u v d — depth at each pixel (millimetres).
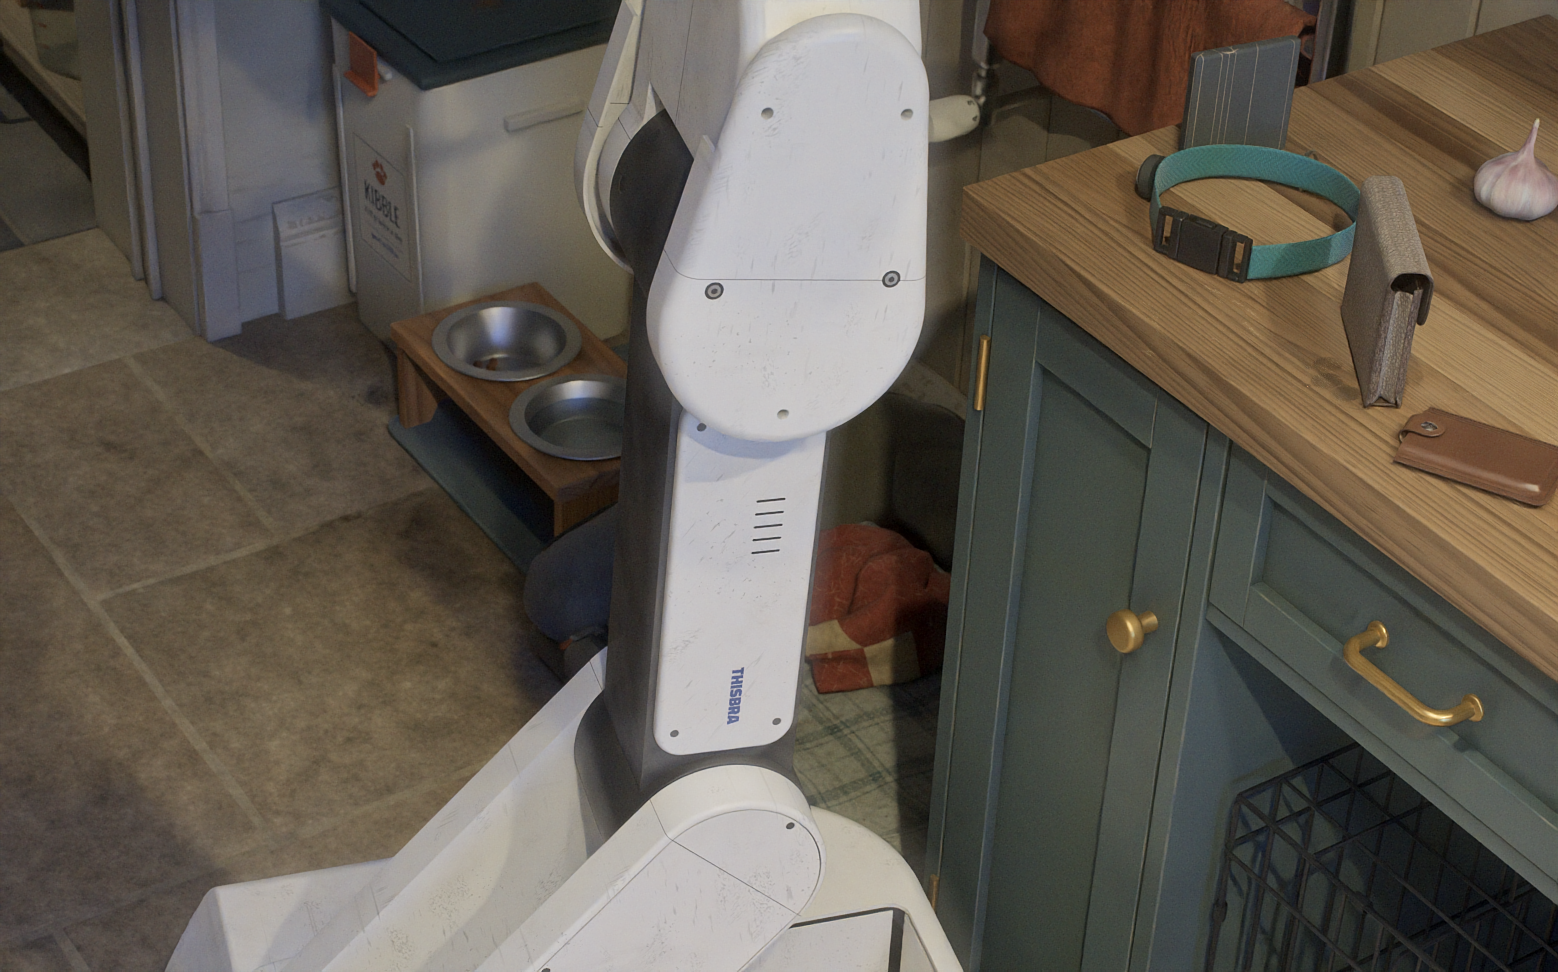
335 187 3594
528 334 3413
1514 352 1964
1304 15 2498
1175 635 2092
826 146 1628
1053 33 2763
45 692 3036
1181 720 2115
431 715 3033
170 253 3587
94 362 3538
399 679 3078
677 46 1712
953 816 2429
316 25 3467
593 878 1930
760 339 1688
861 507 3184
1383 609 1908
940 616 2970
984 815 2386
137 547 3243
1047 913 2370
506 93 3332
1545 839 1825
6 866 2825
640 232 1742
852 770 2879
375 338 3606
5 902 2785
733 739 1925
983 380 2197
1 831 2864
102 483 3337
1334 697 1960
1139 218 2087
